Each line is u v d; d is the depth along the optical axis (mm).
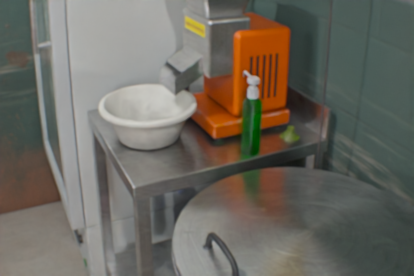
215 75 1211
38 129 2197
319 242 884
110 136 1296
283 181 1091
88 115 1437
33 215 2262
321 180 1097
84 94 1494
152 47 1538
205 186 1828
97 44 1455
